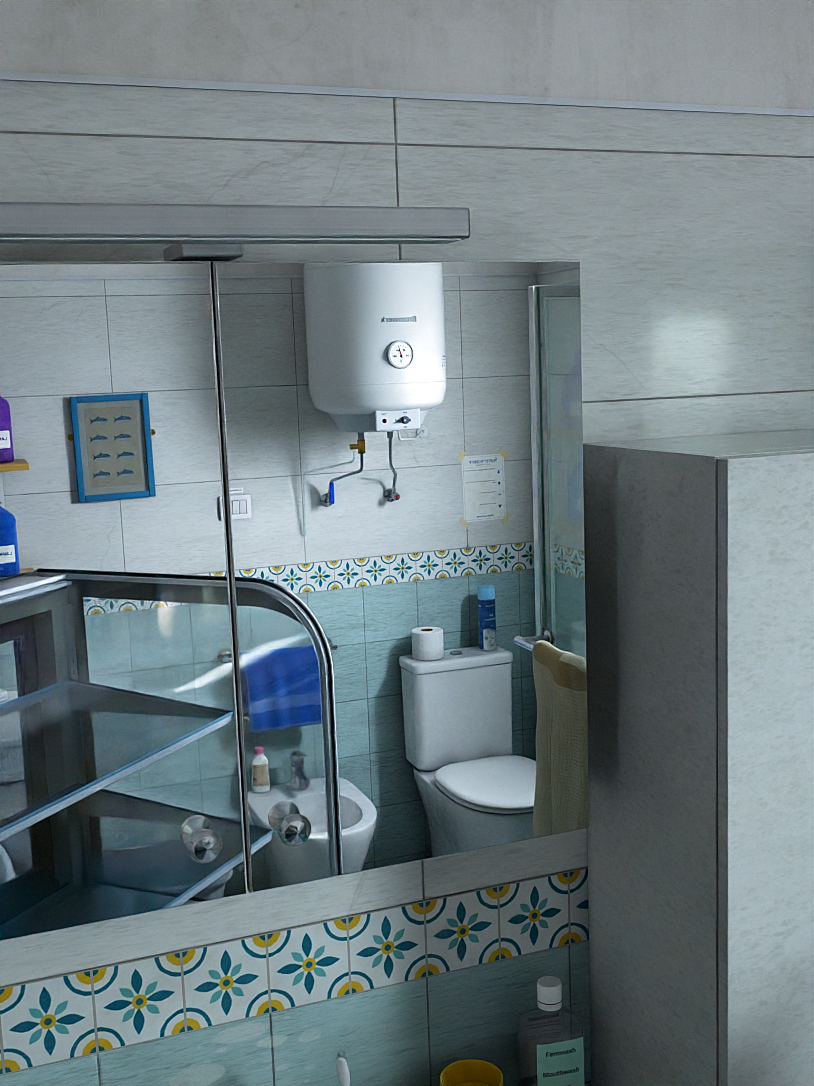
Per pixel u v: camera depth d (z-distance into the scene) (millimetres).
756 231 1548
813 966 1333
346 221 1146
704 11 1484
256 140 1307
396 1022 1496
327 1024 1462
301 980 1441
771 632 1258
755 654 1254
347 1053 1477
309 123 1325
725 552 1230
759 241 1552
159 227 1085
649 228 1492
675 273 1513
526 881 1538
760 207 1546
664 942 1404
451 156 1389
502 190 1416
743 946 1294
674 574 1319
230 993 1411
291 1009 1443
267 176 1316
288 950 1431
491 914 1525
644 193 1484
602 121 1452
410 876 1479
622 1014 1513
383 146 1358
